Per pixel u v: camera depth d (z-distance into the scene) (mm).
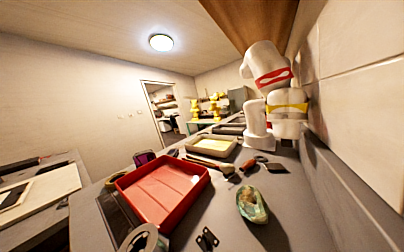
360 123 99
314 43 178
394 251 61
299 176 267
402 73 63
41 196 418
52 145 1110
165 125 4127
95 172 1347
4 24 889
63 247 749
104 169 1418
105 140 1454
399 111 67
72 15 894
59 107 1169
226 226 182
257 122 429
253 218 167
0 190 504
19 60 1007
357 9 89
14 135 955
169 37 1327
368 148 94
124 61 1735
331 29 127
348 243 108
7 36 971
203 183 267
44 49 1125
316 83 187
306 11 211
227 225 183
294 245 148
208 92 3093
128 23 1048
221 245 159
